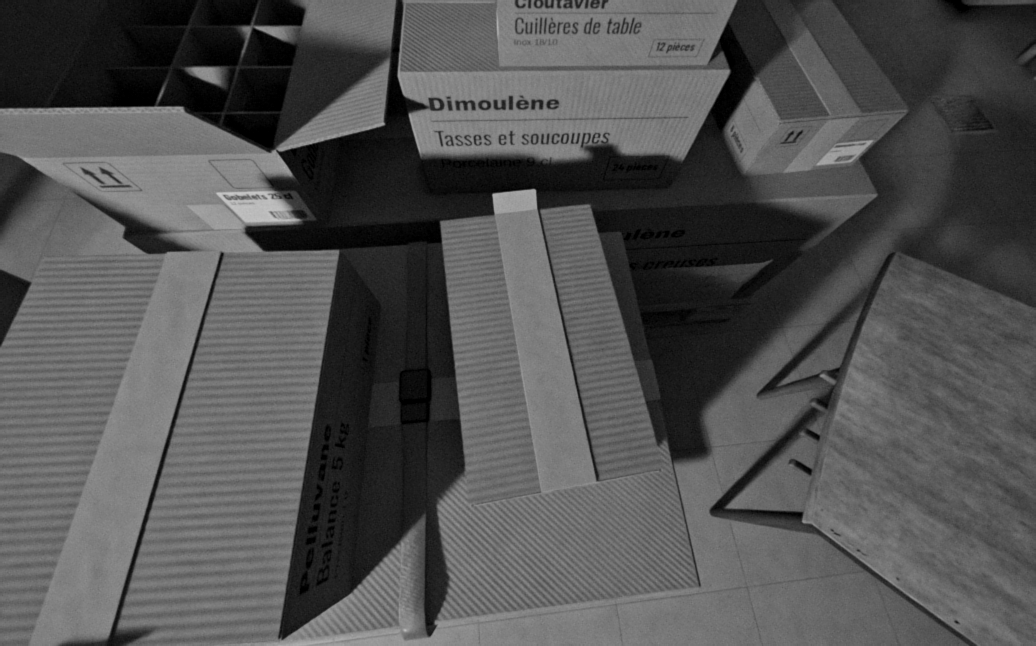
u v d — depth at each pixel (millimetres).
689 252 777
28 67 461
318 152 571
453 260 424
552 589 389
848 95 586
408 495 412
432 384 461
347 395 387
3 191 1234
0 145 403
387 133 668
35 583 269
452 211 613
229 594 271
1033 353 560
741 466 1004
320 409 331
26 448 301
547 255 430
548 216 451
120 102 564
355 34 512
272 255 373
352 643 836
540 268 423
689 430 1033
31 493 290
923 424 514
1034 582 450
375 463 427
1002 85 1612
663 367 1096
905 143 1465
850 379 534
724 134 688
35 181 1253
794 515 687
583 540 406
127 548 278
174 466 300
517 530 408
